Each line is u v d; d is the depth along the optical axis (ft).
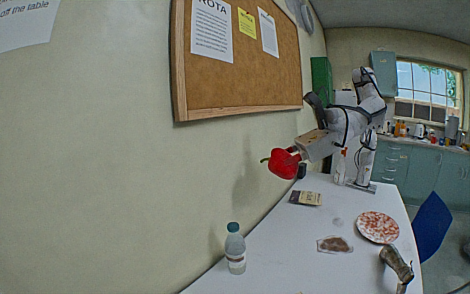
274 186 2.602
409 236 1.197
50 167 0.464
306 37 3.554
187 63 1.022
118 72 0.712
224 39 1.249
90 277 0.570
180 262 1.221
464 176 1.940
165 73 0.958
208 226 1.476
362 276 1.029
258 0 1.569
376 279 0.911
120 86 0.742
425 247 1.177
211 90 1.240
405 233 1.283
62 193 0.520
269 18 1.816
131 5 0.620
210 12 1.062
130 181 0.869
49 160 0.459
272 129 2.276
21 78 0.244
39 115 0.387
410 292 0.517
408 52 3.827
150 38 0.807
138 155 0.901
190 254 1.314
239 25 1.367
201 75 1.138
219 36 1.197
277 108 2.159
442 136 3.509
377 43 4.811
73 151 0.575
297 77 2.834
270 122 2.203
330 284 1.087
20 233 0.240
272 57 1.971
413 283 0.583
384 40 4.492
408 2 1.754
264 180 2.276
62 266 0.427
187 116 1.077
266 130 2.137
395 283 0.734
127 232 0.847
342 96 5.379
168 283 1.108
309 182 3.345
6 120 0.211
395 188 2.404
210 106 1.258
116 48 0.658
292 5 2.701
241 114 1.670
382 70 4.577
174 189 1.143
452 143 2.703
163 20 0.833
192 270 1.345
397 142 4.287
